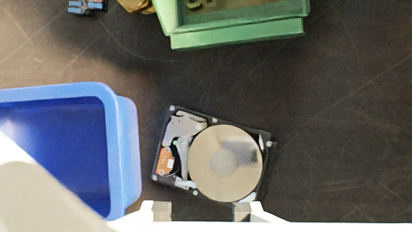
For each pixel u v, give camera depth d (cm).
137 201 38.0
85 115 39.0
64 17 40.0
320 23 32.8
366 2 31.8
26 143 41.1
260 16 32.1
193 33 31.9
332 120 32.7
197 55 36.0
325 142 32.9
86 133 39.0
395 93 31.3
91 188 39.0
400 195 31.3
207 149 35.2
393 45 31.3
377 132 31.7
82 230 6.3
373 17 31.6
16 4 41.6
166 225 17.1
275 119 34.0
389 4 31.3
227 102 35.2
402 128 31.2
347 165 32.4
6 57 42.1
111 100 31.8
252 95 34.6
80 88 32.6
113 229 6.8
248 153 34.1
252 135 34.4
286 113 33.8
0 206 5.2
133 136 36.2
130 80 38.0
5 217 5.1
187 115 35.6
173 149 36.5
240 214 21.0
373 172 31.9
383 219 31.7
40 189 6.2
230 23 31.0
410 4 30.9
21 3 41.4
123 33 38.1
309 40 33.1
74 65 39.7
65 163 39.8
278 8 33.4
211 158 35.1
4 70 42.2
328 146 32.8
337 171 32.7
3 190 5.5
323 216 33.1
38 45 40.9
